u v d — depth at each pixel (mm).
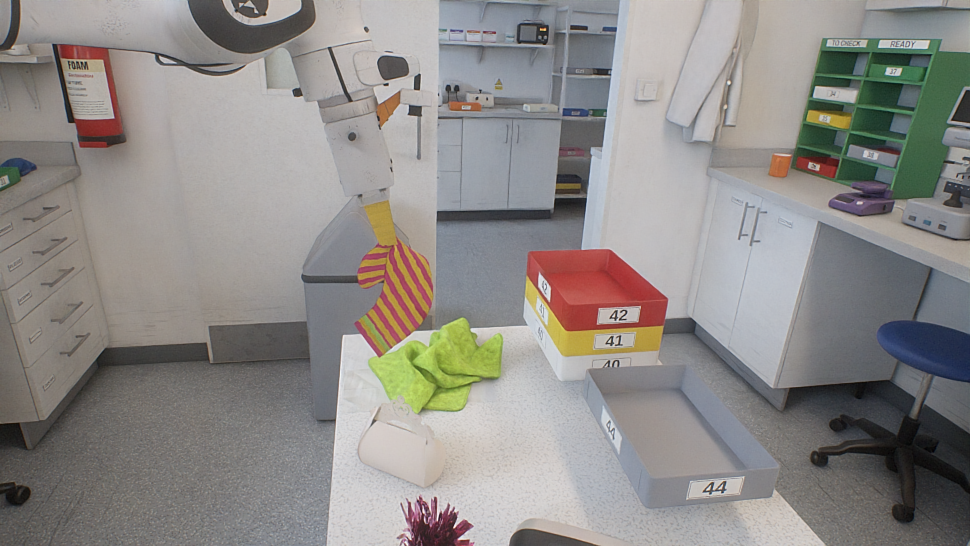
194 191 2295
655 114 2587
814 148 2622
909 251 1718
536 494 759
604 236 2771
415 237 2541
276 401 2355
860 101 2382
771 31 2542
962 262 1583
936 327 1975
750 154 2731
